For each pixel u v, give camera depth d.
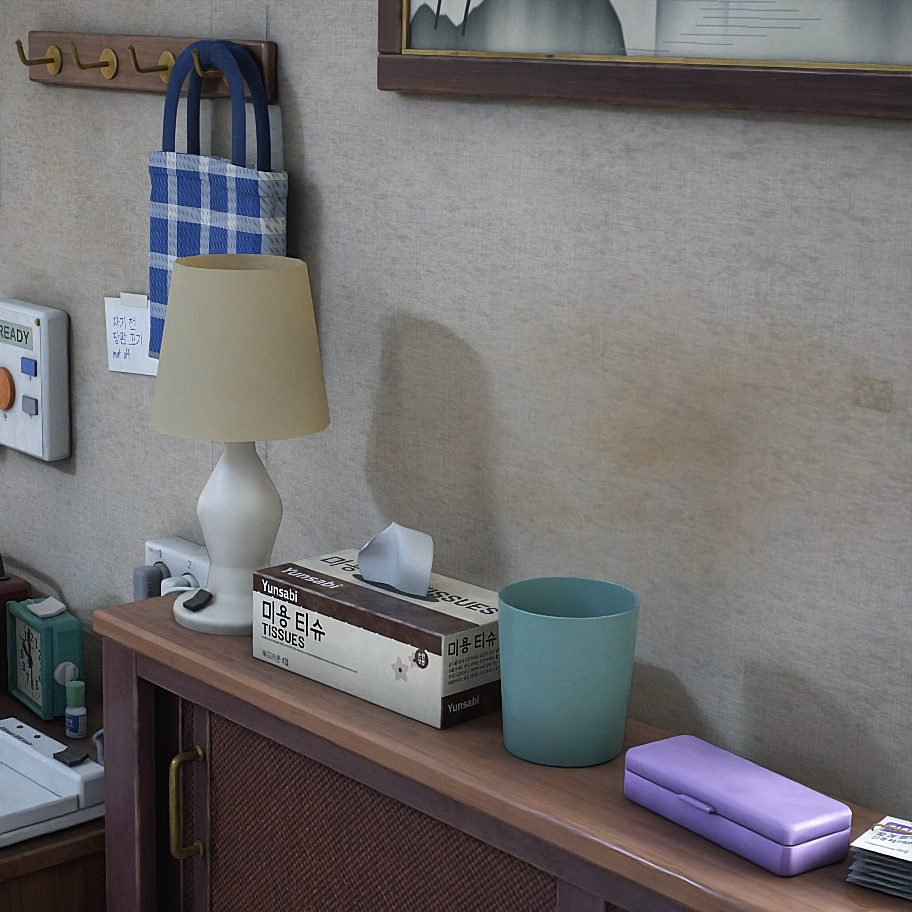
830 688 1.427
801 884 1.211
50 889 1.825
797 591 1.438
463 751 1.416
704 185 1.454
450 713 1.460
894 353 1.345
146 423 2.079
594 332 1.560
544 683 1.372
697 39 1.422
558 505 1.618
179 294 1.619
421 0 1.641
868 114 1.310
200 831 1.732
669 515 1.525
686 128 1.459
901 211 1.326
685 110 1.458
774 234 1.410
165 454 2.059
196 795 1.729
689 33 1.427
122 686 1.718
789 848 1.212
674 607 1.534
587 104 1.532
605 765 1.396
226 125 1.898
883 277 1.344
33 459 2.273
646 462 1.536
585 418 1.580
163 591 1.969
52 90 2.133
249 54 1.829
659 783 1.302
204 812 1.723
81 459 2.191
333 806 1.580
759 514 1.456
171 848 1.711
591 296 1.557
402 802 1.439
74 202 2.129
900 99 1.288
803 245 1.392
